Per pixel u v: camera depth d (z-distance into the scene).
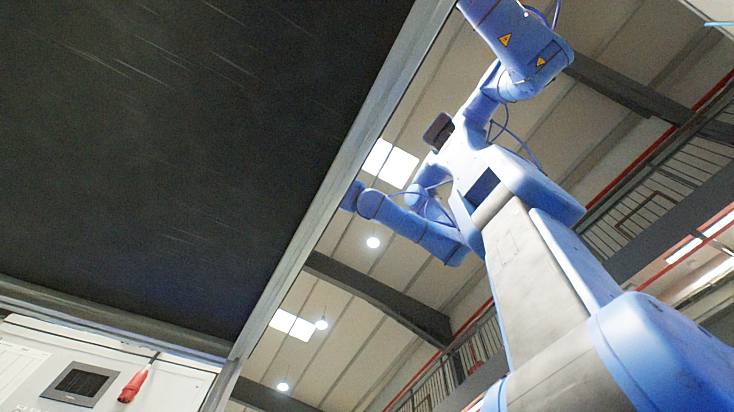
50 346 1.452
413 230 0.838
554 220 0.514
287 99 0.471
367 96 0.451
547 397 0.263
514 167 0.611
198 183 0.548
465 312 10.122
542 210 0.532
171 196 0.563
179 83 0.465
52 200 0.571
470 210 0.713
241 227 0.595
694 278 4.148
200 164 0.530
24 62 0.457
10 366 1.343
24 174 0.546
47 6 0.422
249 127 0.495
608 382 0.229
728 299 3.810
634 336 0.228
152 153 0.522
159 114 0.489
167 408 1.457
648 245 4.179
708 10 1.945
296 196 0.558
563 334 0.304
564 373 0.260
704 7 1.937
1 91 0.478
